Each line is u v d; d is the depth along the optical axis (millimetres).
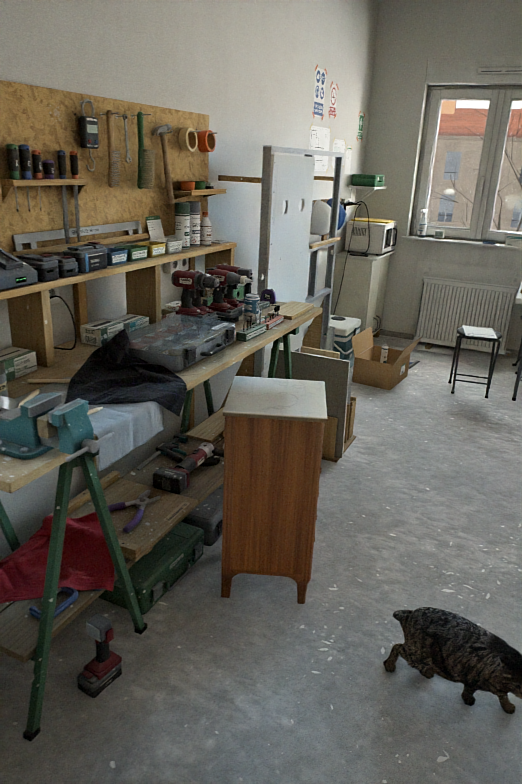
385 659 2016
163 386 1881
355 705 1840
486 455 3494
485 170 5132
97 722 1745
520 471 3326
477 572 2474
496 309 5276
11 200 1932
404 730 1766
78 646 2010
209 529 2515
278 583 2354
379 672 1963
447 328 5467
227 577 2222
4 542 2253
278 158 3071
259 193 3642
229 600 2251
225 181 3244
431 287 5462
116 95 2351
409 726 1779
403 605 2268
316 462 2027
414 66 5043
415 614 1898
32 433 1405
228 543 2163
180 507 2337
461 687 1921
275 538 2145
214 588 2310
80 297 2333
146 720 1758
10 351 1936
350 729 1761
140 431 1714
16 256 1961
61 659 1955
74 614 1806
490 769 1663
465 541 2677
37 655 1664
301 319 2770
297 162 3301
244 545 2164
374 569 2463
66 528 2122
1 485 1315
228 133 3179
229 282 2585
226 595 2259
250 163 3465
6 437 1448
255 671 1945
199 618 2157
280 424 1989
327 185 4689
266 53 3394
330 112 4453
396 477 3199
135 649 2008
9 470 1353
